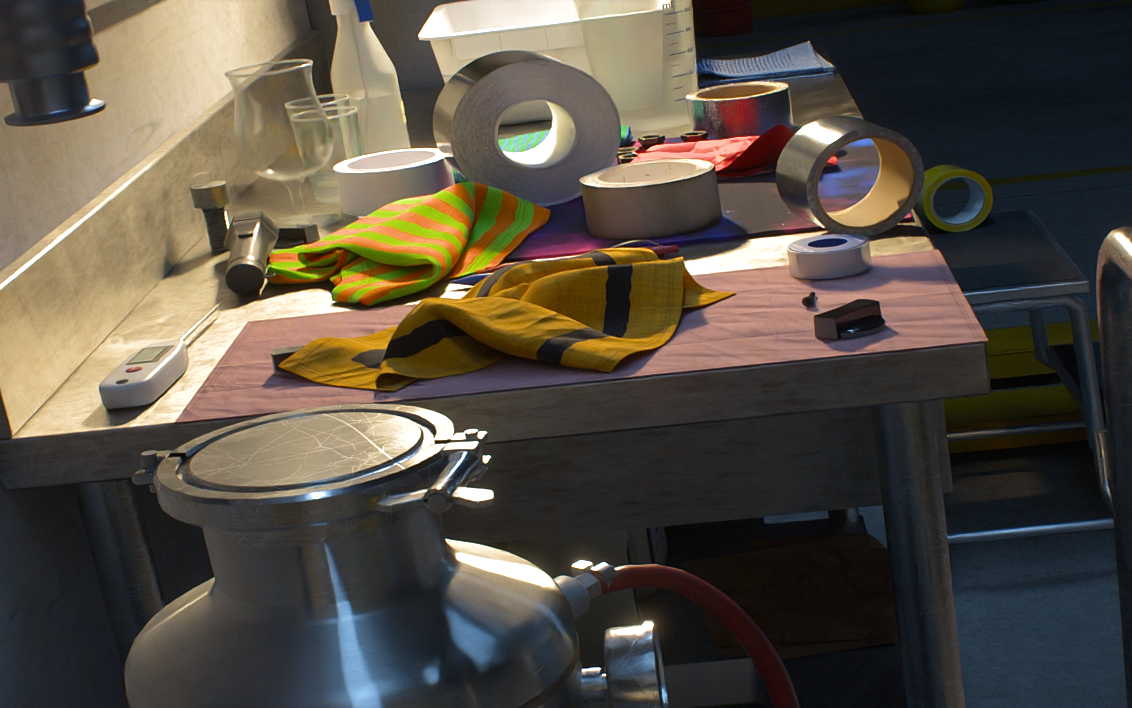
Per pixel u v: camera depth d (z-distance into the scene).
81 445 1.316
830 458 1.486
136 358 1.403
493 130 1.768
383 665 0.884
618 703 0.938
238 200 2.018
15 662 1.311
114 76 1.717
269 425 0.973
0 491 1.329
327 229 1.832
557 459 1.496
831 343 1.300
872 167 1.790
